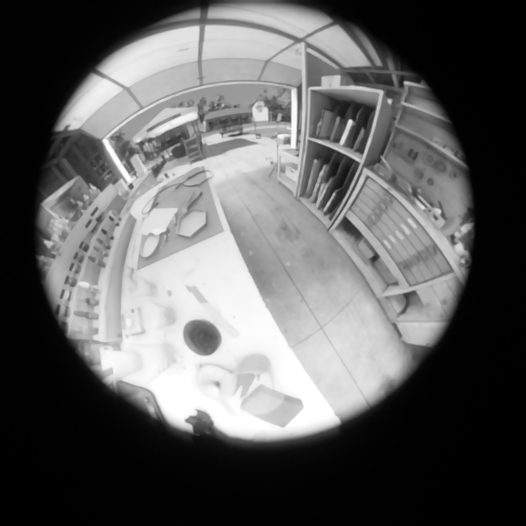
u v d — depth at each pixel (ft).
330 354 1.242
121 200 1.497
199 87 3.212
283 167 7.627
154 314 0.488
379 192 1.543
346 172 3.233
